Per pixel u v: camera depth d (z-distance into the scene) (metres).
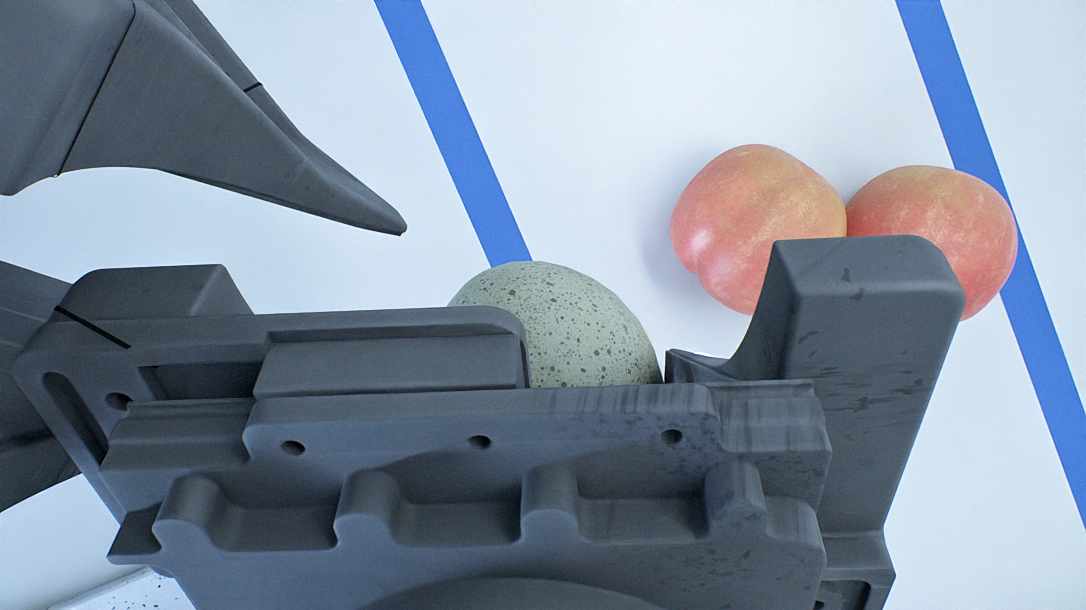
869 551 0.125
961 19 0.445
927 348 0.101
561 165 0.445
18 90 0.071
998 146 0.453
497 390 0.086
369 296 0.448
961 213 0.377
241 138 0.123
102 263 0.441
